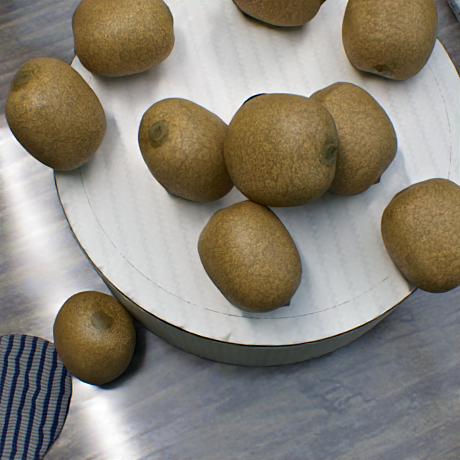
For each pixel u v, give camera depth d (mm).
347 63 385
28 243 444
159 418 417
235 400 421
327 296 352
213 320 348
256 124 304
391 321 434
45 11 487
